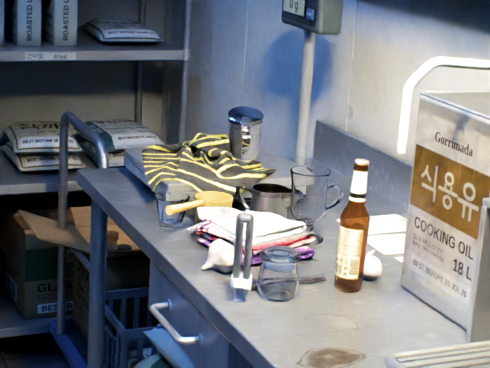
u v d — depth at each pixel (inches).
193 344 75.77
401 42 94.78
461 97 71.37
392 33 96.06
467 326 66.67
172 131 149.86
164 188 88.59
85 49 129.20
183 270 76.44
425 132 71.65
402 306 72.31
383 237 86.05
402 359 62.75
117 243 131.65
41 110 147.94
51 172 135.34
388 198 96.48
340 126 105.71
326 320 69.25
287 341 65.76
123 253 118.86
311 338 66.40
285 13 97.06
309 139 111.93
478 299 65.96
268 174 91.64
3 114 146.08
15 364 136.95
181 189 88.36
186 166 90.14
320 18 91.50
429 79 91.08
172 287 79.17
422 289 73.03
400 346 66.02
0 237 145.39
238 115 95.89
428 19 90.74
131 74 151.49
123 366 110.94
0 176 132.30
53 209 141.95
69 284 137.76
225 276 75.78
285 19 97.17
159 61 152.55
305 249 79.60
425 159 71.82
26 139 133.17
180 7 144.42
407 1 93.55
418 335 67.80
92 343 103.59
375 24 98.64
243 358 71.14
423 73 63.22
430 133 71.12
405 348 65.78
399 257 81.65
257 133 96.11
